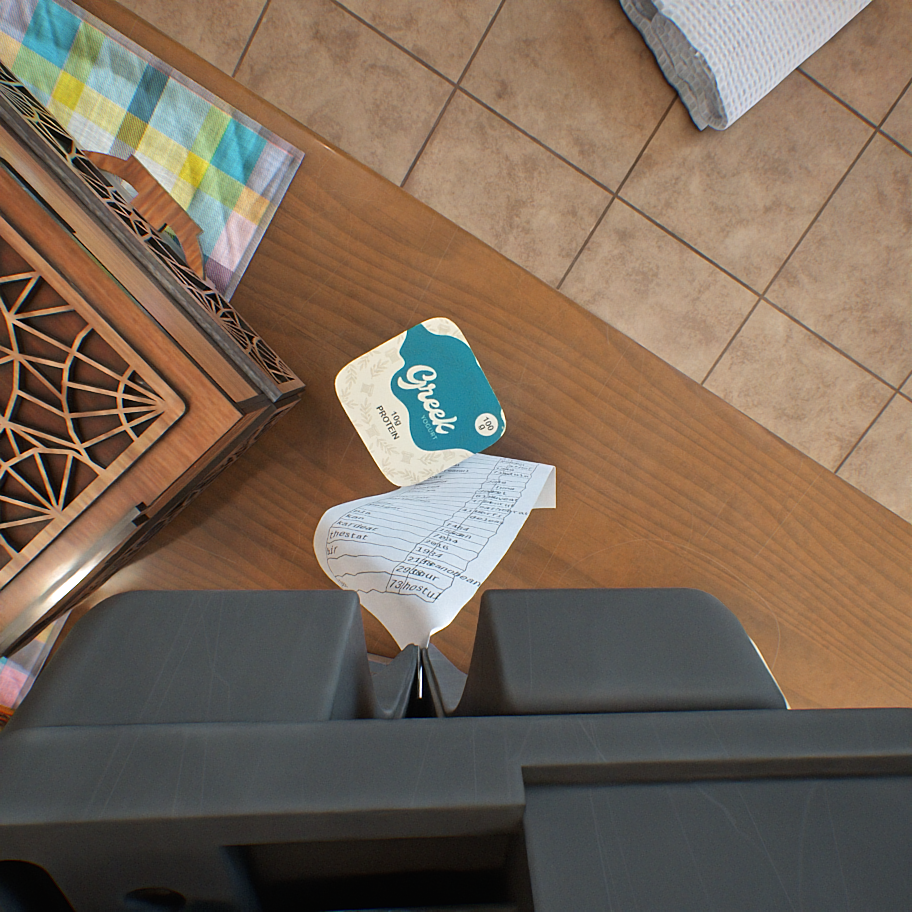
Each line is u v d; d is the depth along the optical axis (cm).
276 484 31.7
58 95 27.5
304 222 28.9
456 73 99.3
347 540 18.7
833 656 34.3
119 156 28.1
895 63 99.7
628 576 33.1
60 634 33.5
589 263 106.1
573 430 31.3
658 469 31.8
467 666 34.1
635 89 100.1
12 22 26.8
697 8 88.2
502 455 31.5
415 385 25.5
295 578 32.9
